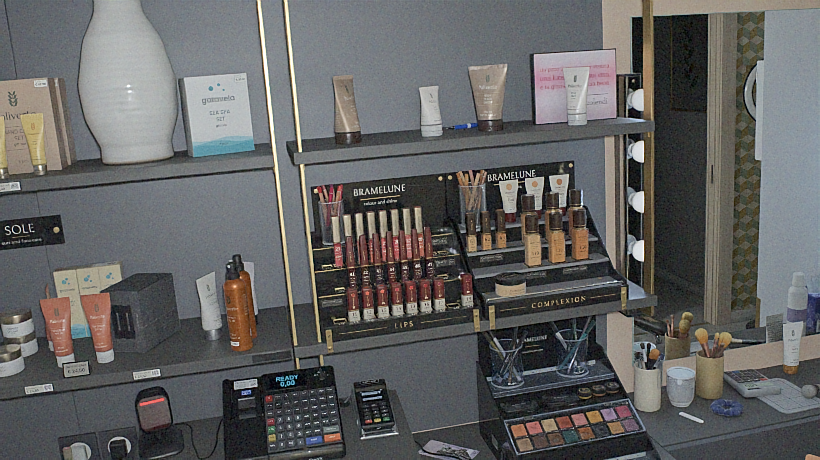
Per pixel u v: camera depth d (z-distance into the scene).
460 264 1.593
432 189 1.684
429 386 1.801
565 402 1.646
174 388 1.665
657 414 1.817
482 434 1.763
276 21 1.557
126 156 1.346
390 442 1.589
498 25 1.662
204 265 1.625
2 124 1.270
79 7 1.468
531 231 1.580
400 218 1.681
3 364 1.357
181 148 1.566
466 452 1.681
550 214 1.591
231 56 1.551
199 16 1.522
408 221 1.571
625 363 1.933
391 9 1.604
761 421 1.741
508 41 1.674
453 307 1.498
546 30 1.688
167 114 1.363
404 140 1.430
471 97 1.681
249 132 1.442
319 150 1.356
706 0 1.781
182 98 1.412
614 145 1.801
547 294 1.529
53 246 1.548
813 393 1.812
